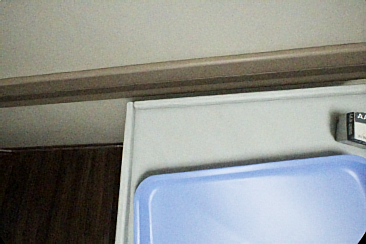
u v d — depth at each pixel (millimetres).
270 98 254
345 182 212
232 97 256
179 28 190
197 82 284
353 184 210
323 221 200
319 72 265
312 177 218
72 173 1108
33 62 240
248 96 254
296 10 173
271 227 204
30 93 303
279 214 208
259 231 204
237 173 218
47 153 1182
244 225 208
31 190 1100
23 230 1015
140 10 166
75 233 976
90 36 197
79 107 426
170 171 245
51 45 209
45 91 300
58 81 267
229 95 258
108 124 605
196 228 213
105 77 261
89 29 187
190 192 229
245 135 251
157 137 266
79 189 1065
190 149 253
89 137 851
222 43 217
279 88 357
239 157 241
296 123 248
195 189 230
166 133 267
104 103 405
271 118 255
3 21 171
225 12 172
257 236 203
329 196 209
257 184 223
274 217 208
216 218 214
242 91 366
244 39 211
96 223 982
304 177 219
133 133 268
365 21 188
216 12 172
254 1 161
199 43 216
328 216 202
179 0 158
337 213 202
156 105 269
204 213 218
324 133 239
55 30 186
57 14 167
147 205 227
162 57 241
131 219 228
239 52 236
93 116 505
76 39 200
